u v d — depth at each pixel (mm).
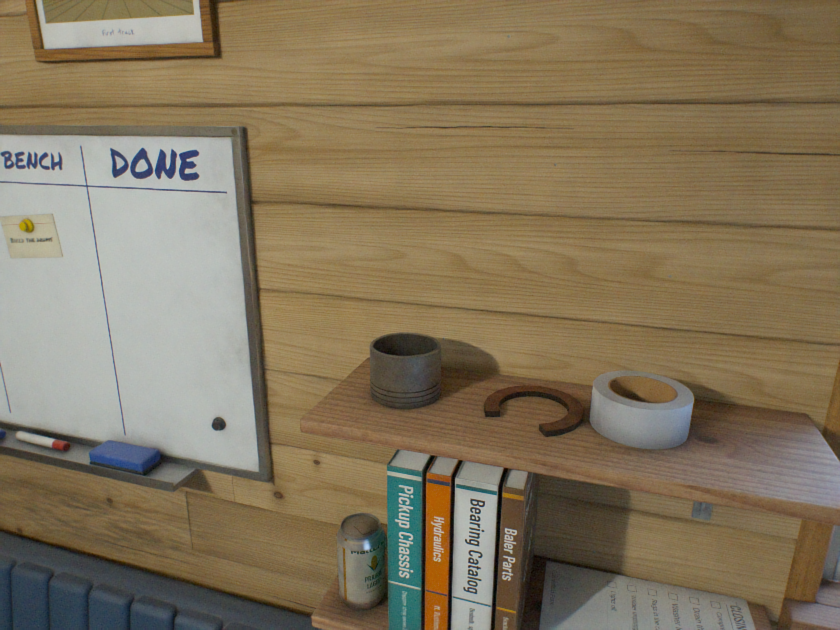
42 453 1127
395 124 803
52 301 1080
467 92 763
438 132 789
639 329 782
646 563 873
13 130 990
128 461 1052
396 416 728
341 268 891
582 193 754
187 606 1088
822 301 705
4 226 1062
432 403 763
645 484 606
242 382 996
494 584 722
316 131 841
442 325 866
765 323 731
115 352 1067
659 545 859
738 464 628
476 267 825
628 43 691
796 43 642
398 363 728
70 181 988
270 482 1056
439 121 784
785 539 802
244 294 940
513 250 802
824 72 642
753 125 676
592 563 901
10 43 961
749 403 764
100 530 1242
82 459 1108
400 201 832
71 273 1046
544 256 792
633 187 734
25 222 1033
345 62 800
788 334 726
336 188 857
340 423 710
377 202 843
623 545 877
